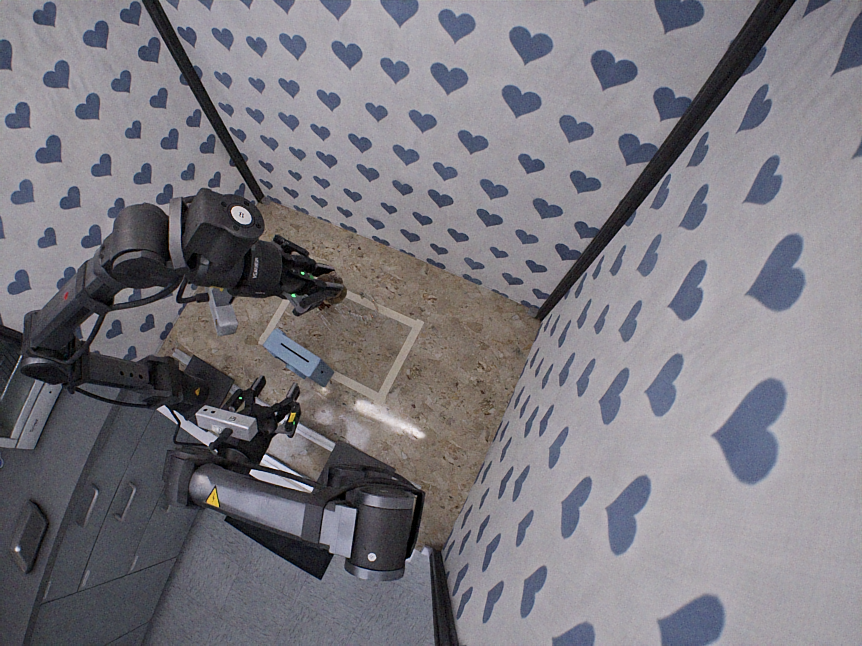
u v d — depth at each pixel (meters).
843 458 0.077
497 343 0.833
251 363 0.811
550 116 0.388
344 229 0.915
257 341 0.826
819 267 0.111
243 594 1.415
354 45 0.397
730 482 0.124
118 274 0.287
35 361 0.337
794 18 0.146
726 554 0.107
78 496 0.725
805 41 0.134
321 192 0.793
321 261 0.888
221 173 0.764
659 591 0.131
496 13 0.296
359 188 0.717
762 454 0.113
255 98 0.564
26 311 0.444
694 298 0.216
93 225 0.515
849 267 0.094
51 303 0.324
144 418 0.934
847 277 0.095
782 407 0.112
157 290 0.737
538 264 0.685
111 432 0.817
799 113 0.139
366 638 1.379
